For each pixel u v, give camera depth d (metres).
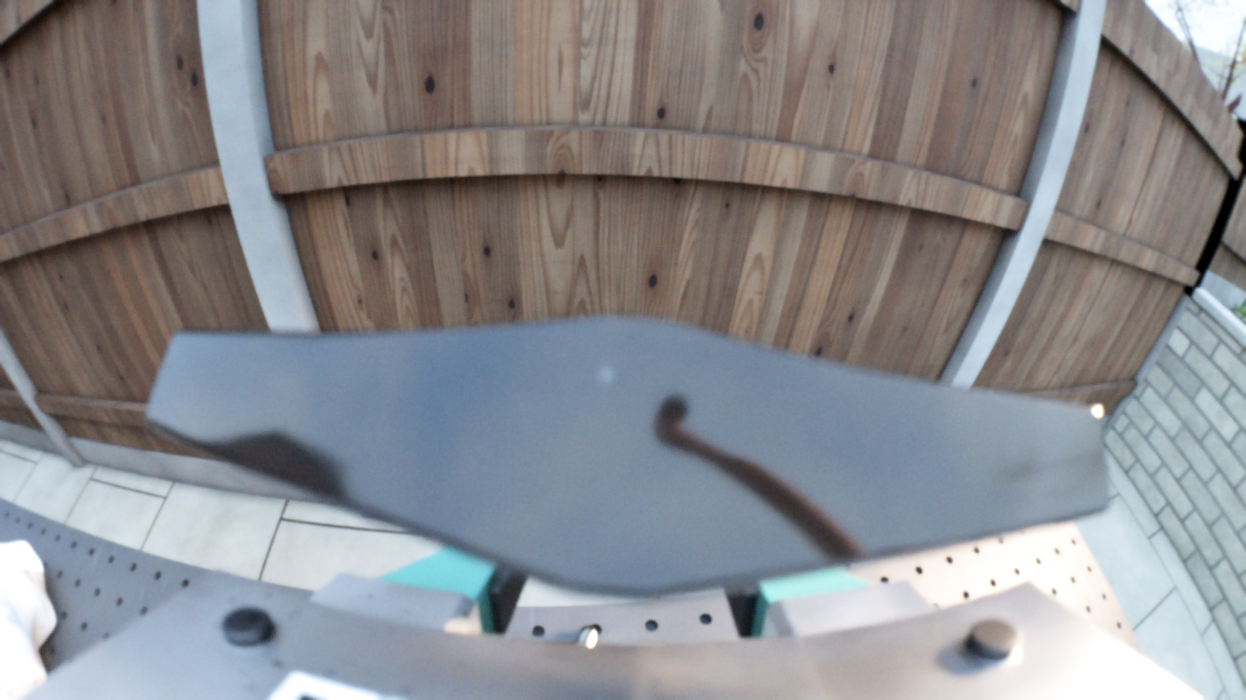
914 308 1.023
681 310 0.974
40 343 0.778
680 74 0.685
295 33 0.547
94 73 0.439
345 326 0.918
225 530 1.127
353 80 0.623
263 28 0.525
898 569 0.426
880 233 0.892
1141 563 1.039
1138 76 0.589
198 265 0.769
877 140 0.764
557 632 0.375
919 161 0.791
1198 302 1.021
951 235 0.901
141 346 0.866
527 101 0.694
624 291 0.935
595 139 0.710
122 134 0.545
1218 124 0.600
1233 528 0.713
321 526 1.227
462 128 0.704
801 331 1.037
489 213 0.808
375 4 0.550
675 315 0.980
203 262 0.767
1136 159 0.746
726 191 0.822
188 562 0.996
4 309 0.662
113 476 1.138
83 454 1.104
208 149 0.629
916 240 0.906
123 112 0.519
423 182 0.757
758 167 0.757
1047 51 0.608
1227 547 0.721
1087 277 1.008
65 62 0.389
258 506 1.230
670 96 0.708
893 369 1.145
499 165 0.720
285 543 1.150
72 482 1.038
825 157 0.748
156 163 0.609
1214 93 0.535
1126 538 1.157
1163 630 0.767
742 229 0.872
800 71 0.685
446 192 0.775
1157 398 1.288
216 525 1.131
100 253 0.683
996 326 1.025
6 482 0.865
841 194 0.794
